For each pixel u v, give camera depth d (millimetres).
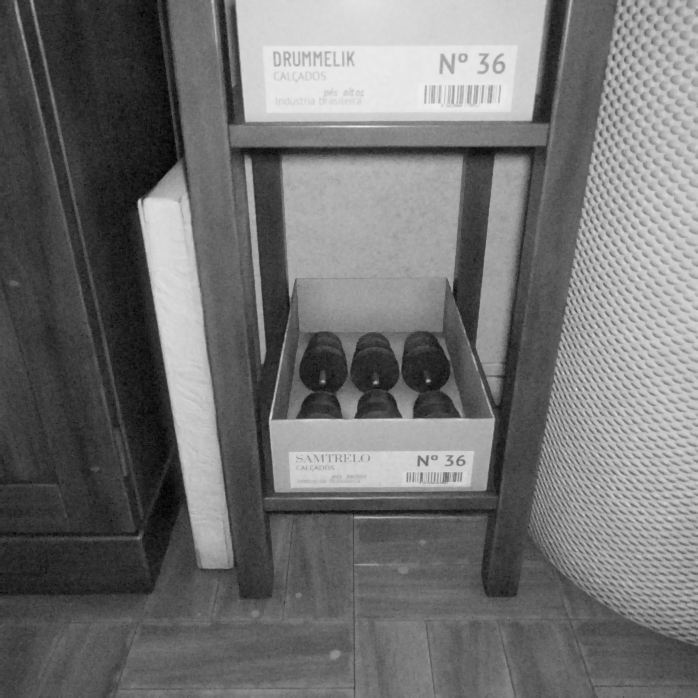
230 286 494
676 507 561
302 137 445
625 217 513
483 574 671
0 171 459
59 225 478
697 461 533
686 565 578
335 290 851
